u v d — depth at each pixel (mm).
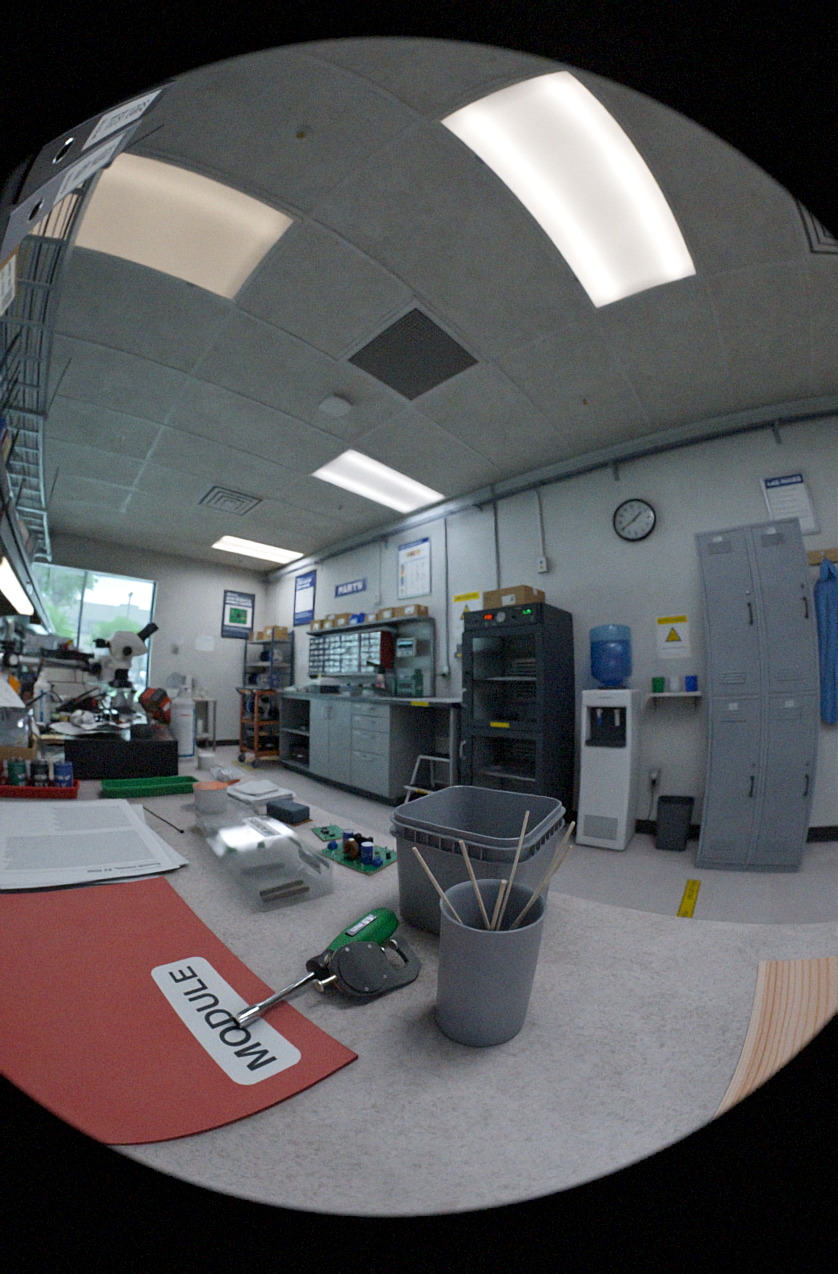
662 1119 52
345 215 1036
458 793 409
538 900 194
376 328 1665
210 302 1414
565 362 1797
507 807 377
